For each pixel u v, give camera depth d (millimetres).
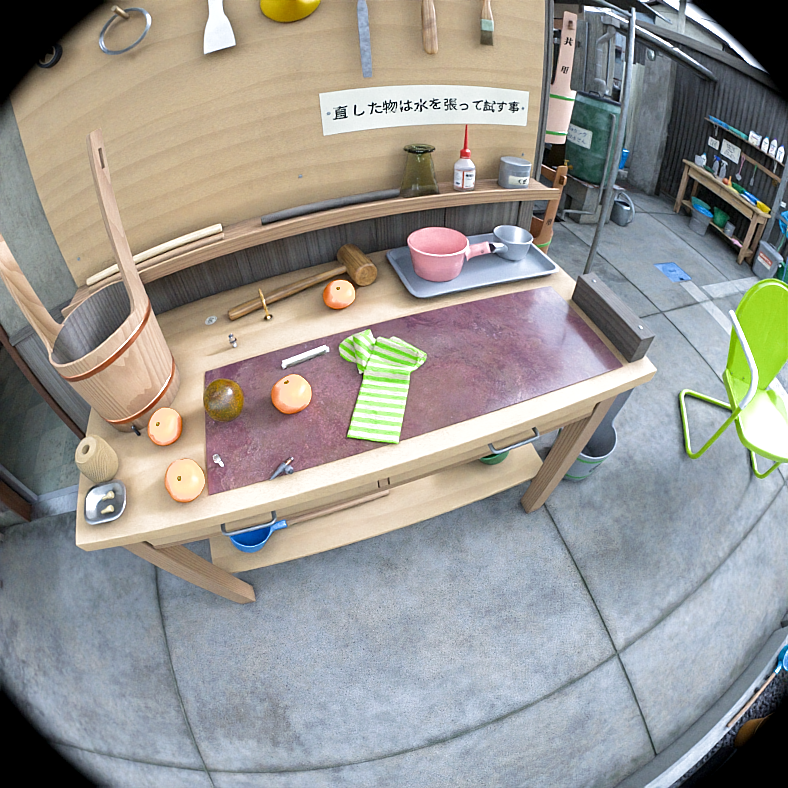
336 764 758
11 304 582
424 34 477
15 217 442
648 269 2371
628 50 616
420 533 1288
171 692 860
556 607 1083
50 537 1180
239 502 533
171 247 677
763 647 712
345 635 1065
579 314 781
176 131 516
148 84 402
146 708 786
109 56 299
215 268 830
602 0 461
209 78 456
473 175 747
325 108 599
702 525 1182
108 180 364
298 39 455
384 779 719
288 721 856
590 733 750
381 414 621
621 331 683
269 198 717
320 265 919
